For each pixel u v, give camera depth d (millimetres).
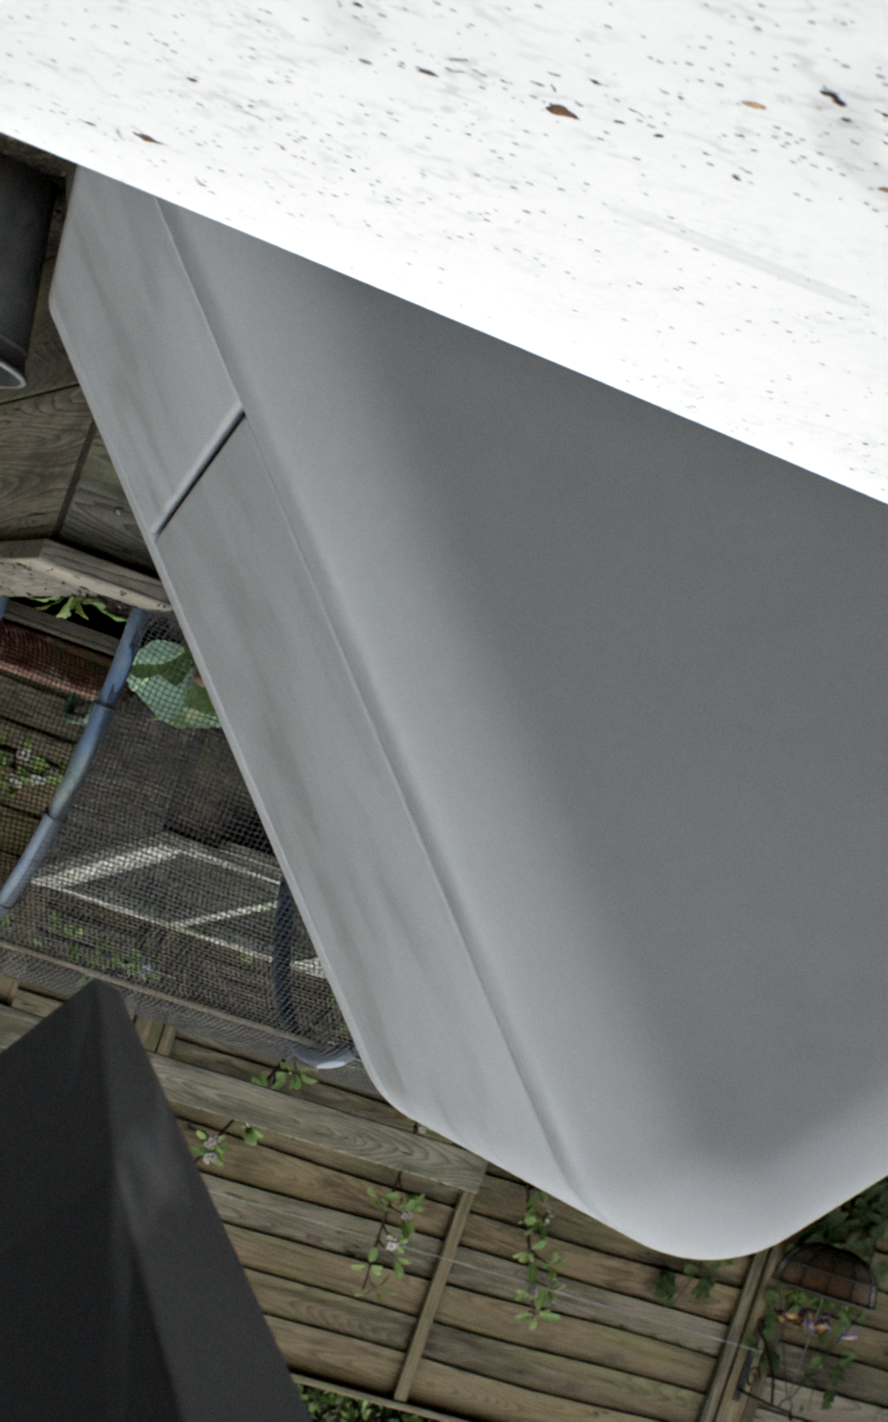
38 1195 150
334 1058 4174
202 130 314
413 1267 7957
